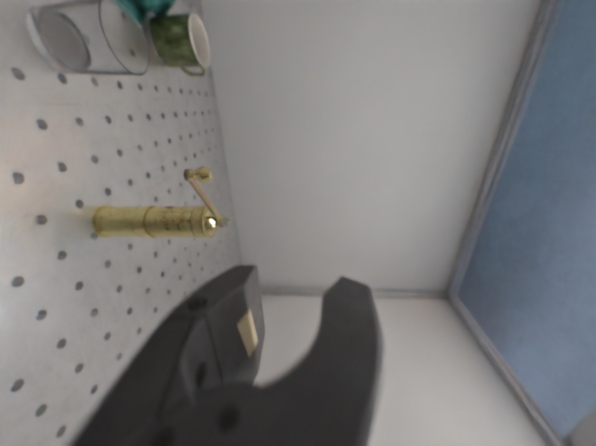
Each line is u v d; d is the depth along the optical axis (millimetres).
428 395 730
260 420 62
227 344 114
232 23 704
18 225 264
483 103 751
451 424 663
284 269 1102
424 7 658
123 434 60
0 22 248
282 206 959
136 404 66
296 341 911
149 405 66
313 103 785
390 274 1073
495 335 1675
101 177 367
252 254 1077
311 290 1117
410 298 1089
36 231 281
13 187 259
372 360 77
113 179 389
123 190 410
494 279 1687
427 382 764
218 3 686
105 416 64
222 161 856
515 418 670
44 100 289
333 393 67
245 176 914
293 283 1136
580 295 1145
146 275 467
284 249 1052
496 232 1670
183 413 64
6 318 254
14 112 260
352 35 697
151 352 80
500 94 737
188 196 624
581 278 1141
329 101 779
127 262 419
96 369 360
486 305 1763
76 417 330
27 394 273
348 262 1059
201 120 694
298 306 1070
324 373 72
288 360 844
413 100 761
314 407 64
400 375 786
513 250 1528
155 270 494
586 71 1124
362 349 80
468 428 653
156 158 496
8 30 254
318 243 1026
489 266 1735
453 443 626
